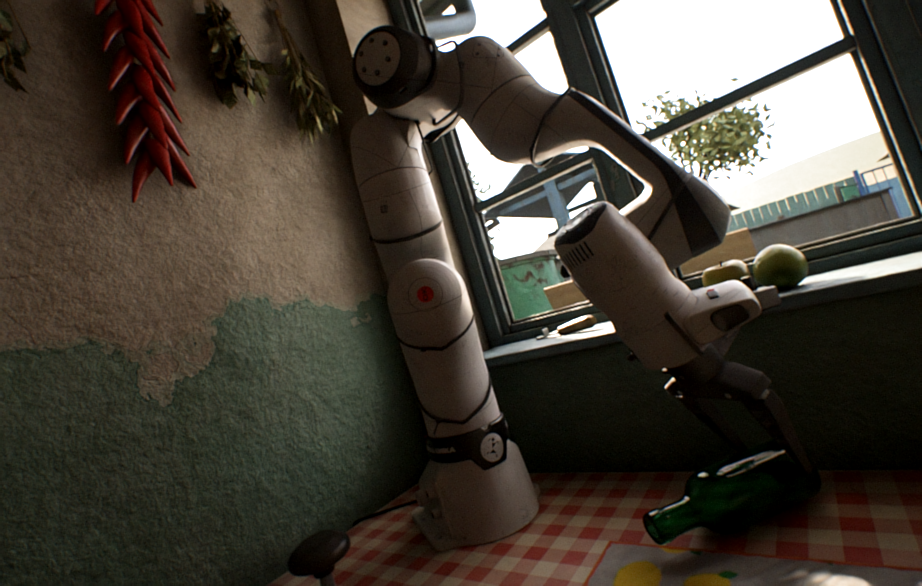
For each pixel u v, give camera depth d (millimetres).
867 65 626
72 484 530
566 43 867
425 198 650
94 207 625
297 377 782
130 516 562
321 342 838
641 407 677
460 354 603
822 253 678
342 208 968
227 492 651
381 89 578
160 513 585
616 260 438
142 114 666
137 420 594
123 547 549
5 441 499
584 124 535
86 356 573
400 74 567
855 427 527
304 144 938
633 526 519
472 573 517
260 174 839
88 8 692
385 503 844
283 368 768
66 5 670
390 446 889
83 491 536
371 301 957
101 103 668
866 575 355
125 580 542
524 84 561
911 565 354
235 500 656
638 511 548
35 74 616
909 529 392
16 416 511
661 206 495
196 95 786
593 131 533
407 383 968
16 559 481
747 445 596
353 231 974
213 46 782
